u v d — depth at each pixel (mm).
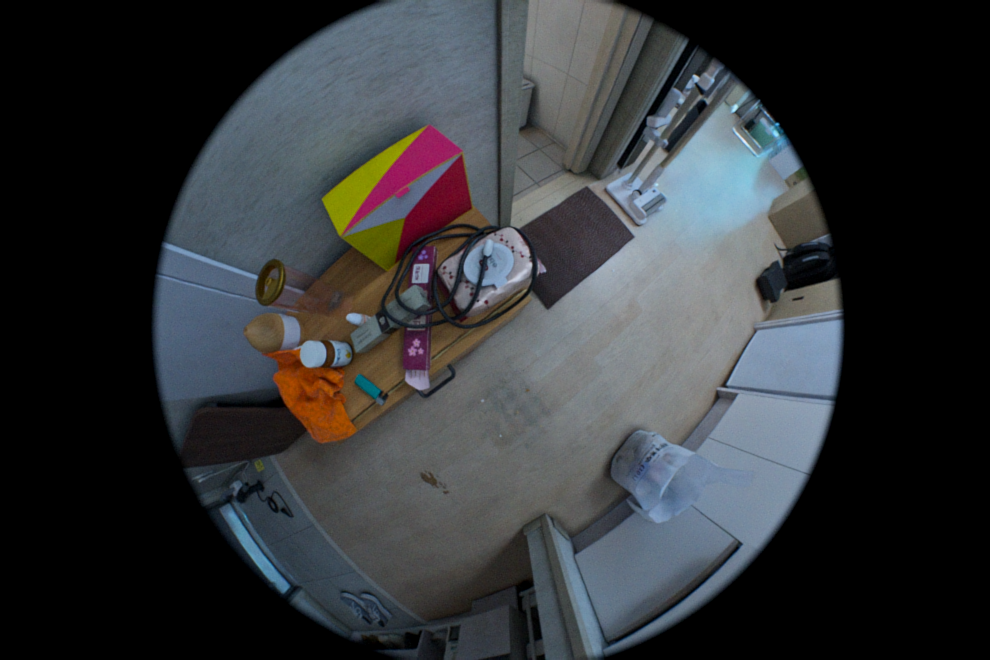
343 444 835
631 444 762
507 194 642
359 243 290
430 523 791
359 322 347
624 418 842
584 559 585
